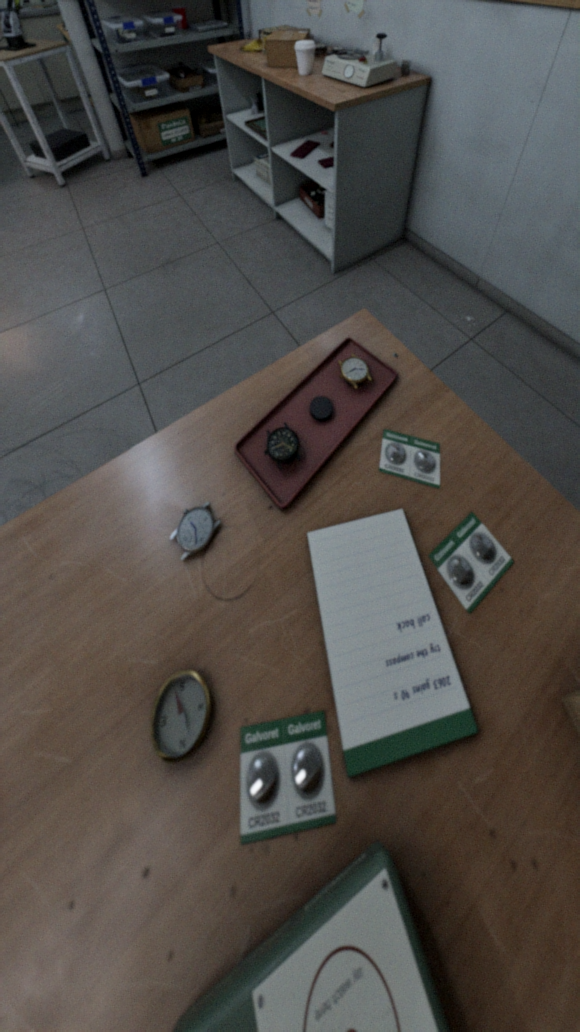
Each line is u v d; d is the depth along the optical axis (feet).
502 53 4.424
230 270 6.486
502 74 4.509
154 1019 0.749
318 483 1.466
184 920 0.823
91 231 7.464
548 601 1.193
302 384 1.766
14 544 1.345
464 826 0.900
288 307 5.811
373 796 0.934
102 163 9.700
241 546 1.322
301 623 1.171
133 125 9.115
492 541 1.309
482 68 4.684
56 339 5.471
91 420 4.537
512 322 5.473
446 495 1.423
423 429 1.612
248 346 5.285
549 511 1.375
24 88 11.521
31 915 0.832
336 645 1.115
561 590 1.212
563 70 3.974
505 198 5.050
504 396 4.621
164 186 8.722
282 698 1.057
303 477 1.472
